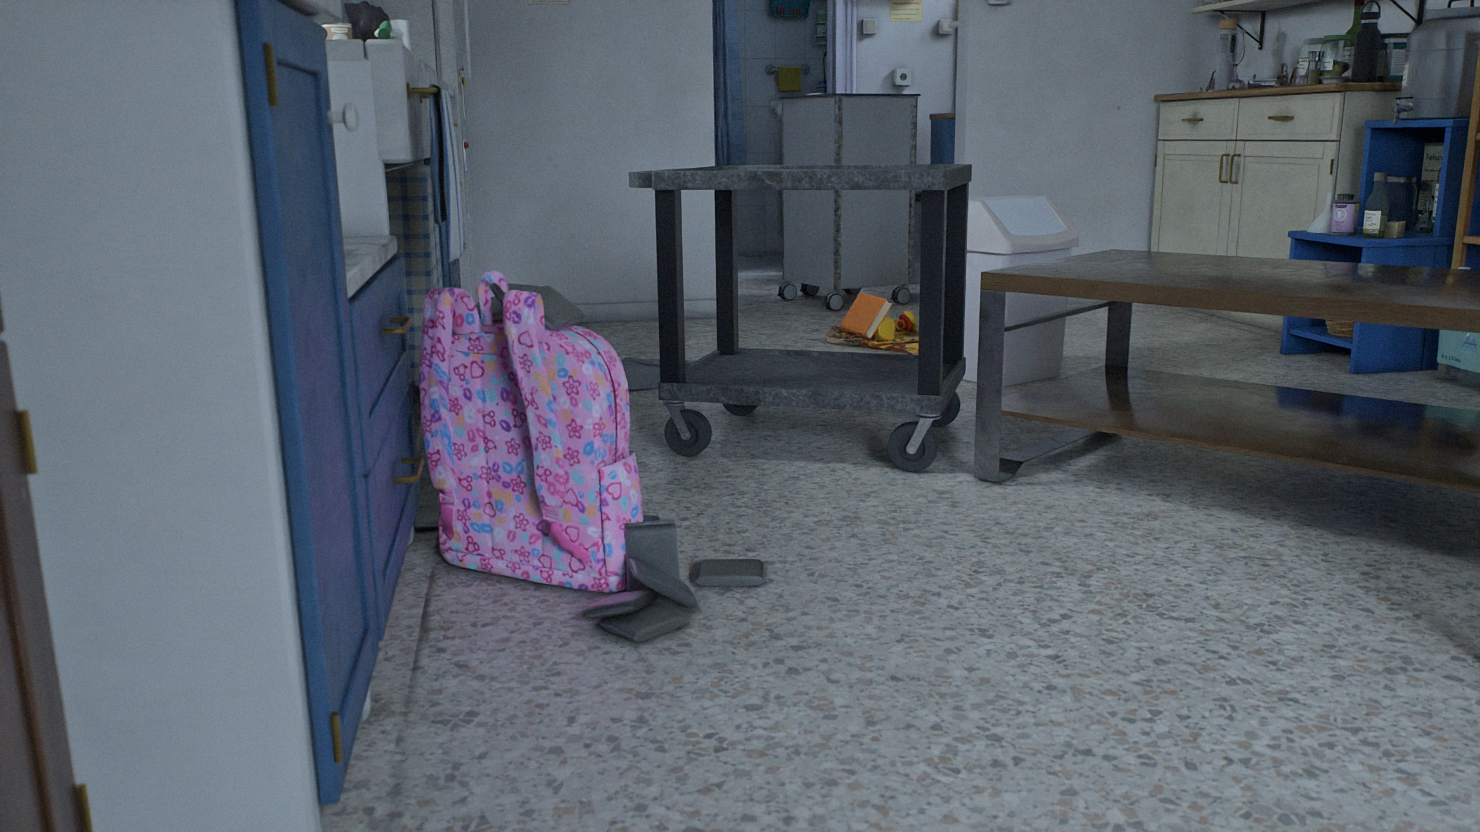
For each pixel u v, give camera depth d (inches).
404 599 75.19
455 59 152.03
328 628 45.18
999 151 192.92
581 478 73.61
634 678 63.87
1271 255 166.99
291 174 44.17
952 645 67.50
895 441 101.59
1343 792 52.11
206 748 42.80
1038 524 88.08
